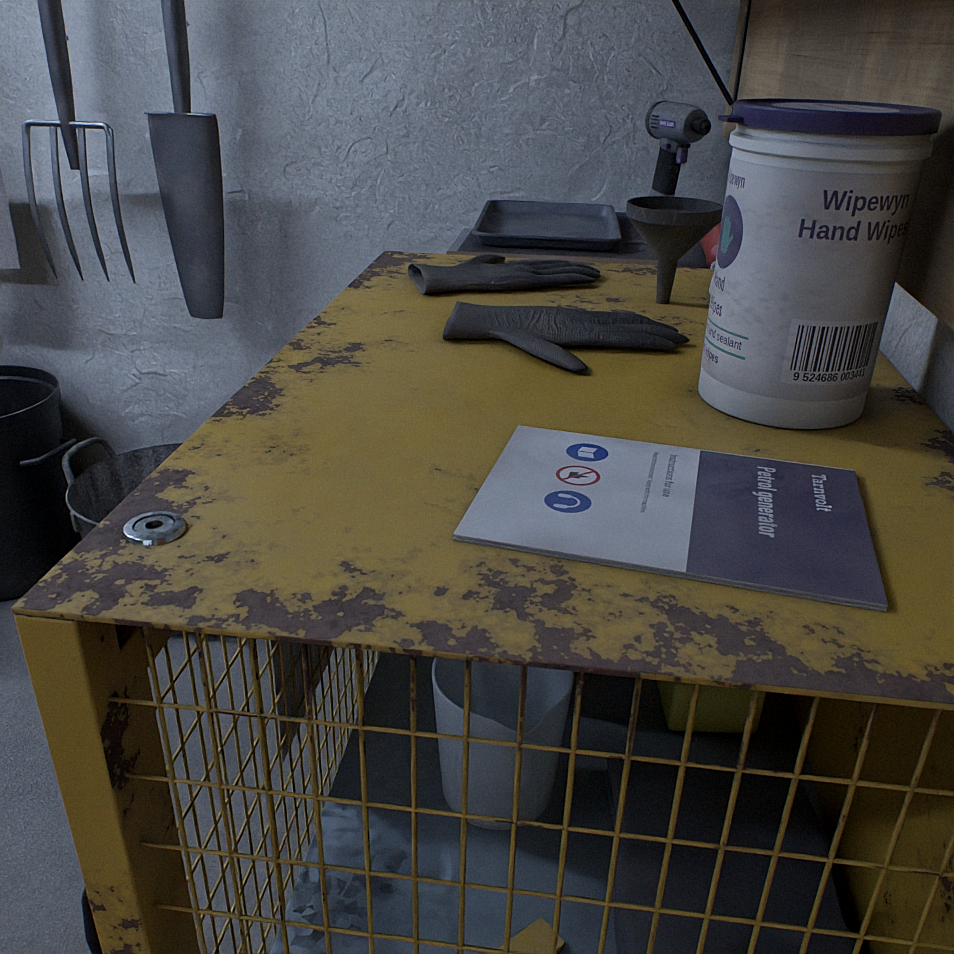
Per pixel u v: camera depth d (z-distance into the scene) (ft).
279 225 5.997
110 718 1.401
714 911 2.130
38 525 6.287
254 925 4.131
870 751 2.246
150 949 1.618
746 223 1.832
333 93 5.571
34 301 6.486
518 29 5.275
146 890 1.581
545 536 1.478
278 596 1.321
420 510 1.570
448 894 2.291
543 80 5.383
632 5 5.143
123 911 1.568
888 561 1.459
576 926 2.219
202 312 5.998
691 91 5.307
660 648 1.233
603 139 5.491
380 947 2.153
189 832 4.596
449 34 5.335
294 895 2.276
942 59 1.906
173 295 6.326
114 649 1.395
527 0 5.200
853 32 2.612
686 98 5.328
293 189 5.875
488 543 1.469
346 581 1.362
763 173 1.768
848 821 2.365
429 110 5.544
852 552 1.459
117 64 5.658
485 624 1.272
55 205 6.135
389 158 5.707
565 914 2.248
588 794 2.607
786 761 2.749
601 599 1.337
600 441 1.832
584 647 1.231
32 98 5.824
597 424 1.942
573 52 5.293
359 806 2.543
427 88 5.488
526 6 5.215
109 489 6.405
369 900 1.531
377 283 2.973
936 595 1.372
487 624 1.272
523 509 1.560
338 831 2.461
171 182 5.619
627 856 2.261
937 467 1.791
